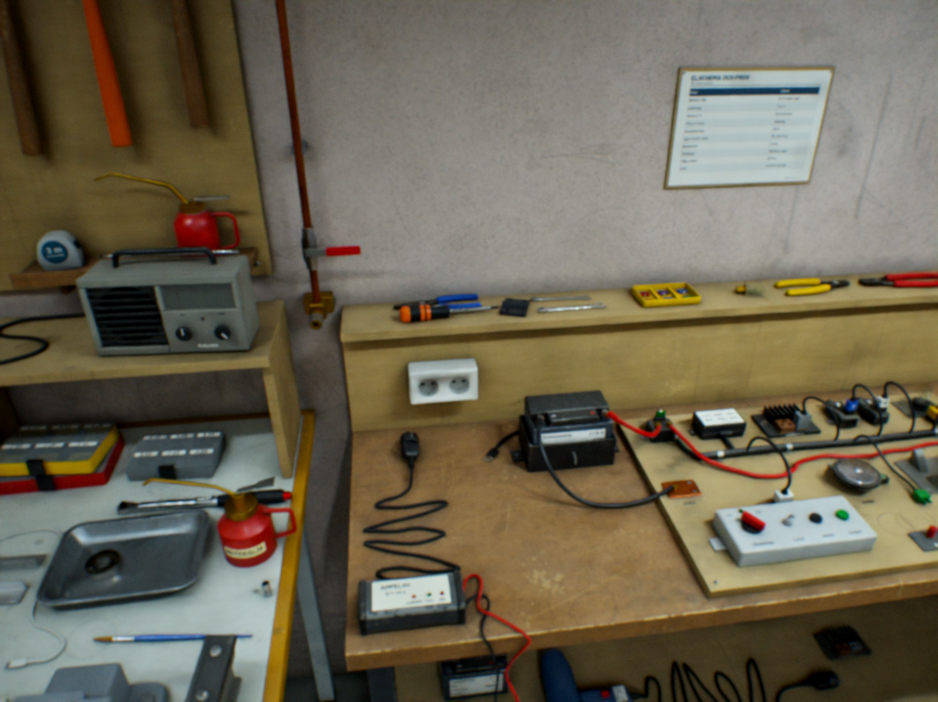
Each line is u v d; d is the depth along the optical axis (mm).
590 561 1059
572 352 1343
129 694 845
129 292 1046
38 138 1071
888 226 1413
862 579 1017
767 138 1280
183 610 979
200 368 1087
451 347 1302
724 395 1447
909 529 1083
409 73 1147
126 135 1076
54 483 1203
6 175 1121
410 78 1151
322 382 1415
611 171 1277
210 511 1163
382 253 1296
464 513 1157
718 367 1409
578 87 1194
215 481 1233
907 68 1253
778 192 1342
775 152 1296
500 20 1125
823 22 1193
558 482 1149
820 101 1258
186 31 1025
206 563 1059
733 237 1378
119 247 1206
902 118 1300
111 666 818
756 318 1362
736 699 1515
